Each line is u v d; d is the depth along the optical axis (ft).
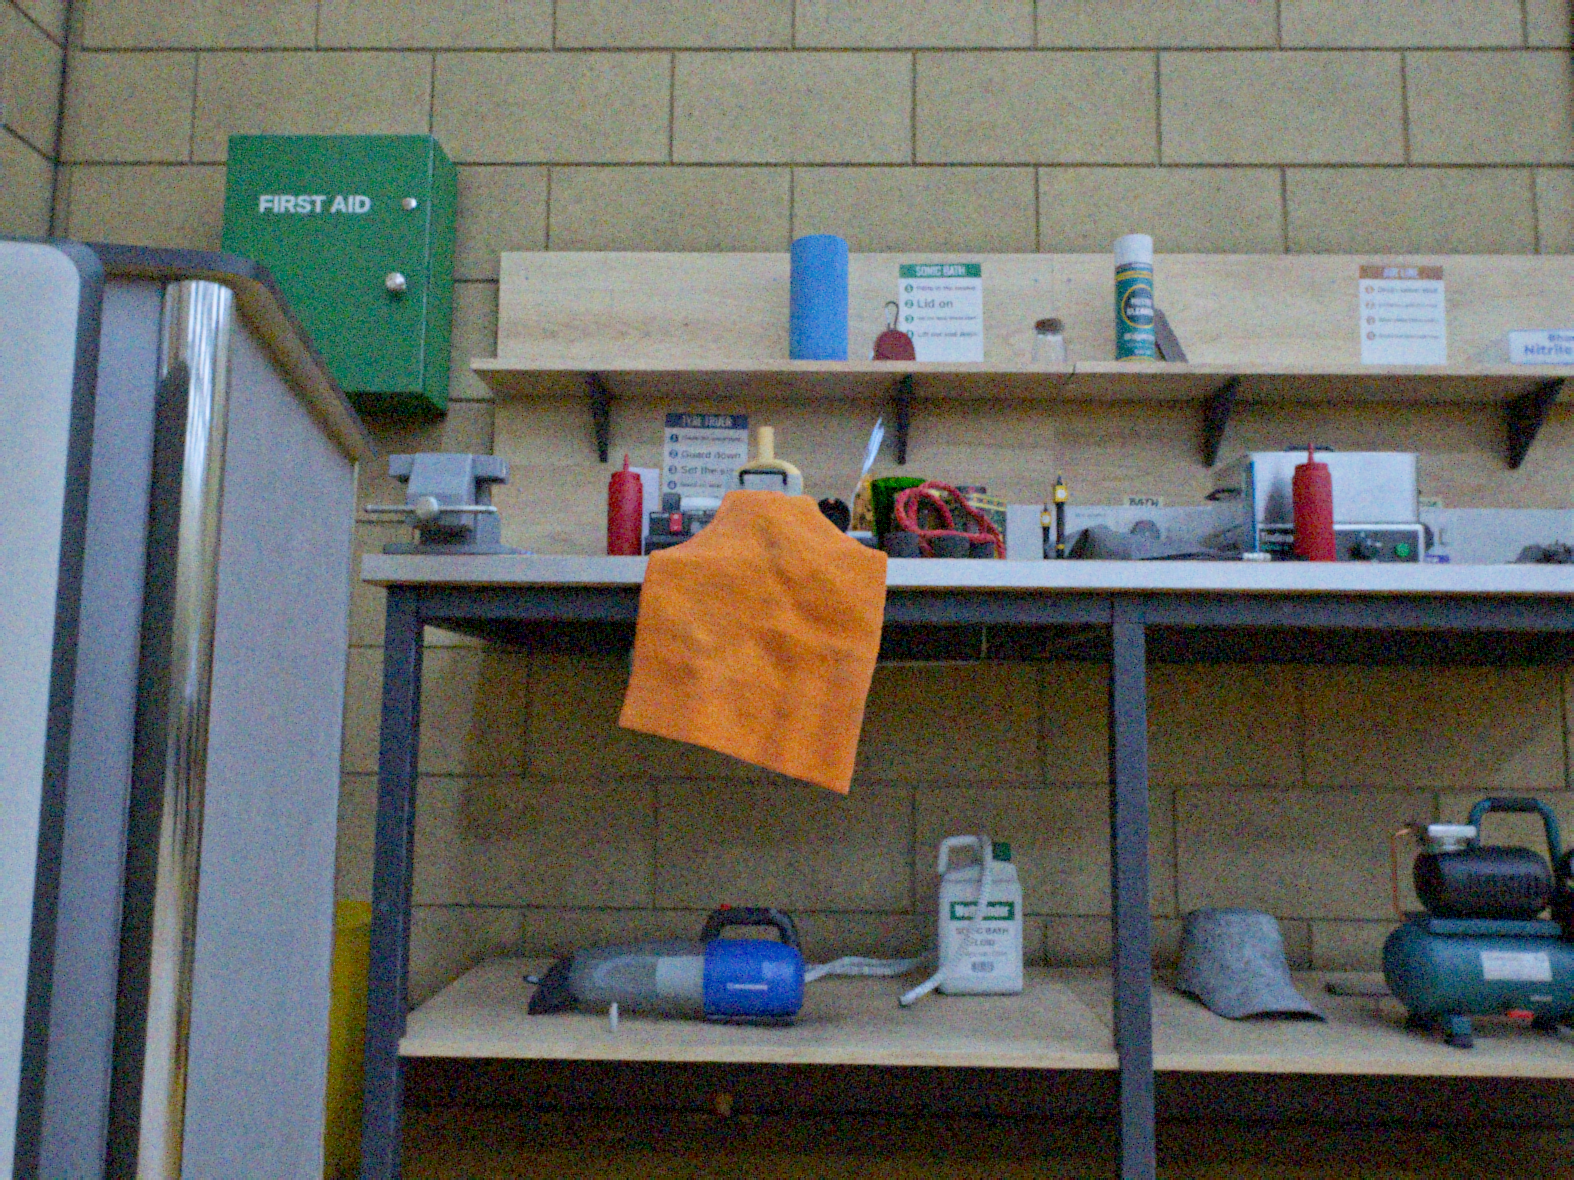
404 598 5.182
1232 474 6.218
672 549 5.195
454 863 6.955
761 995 5.293
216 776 2.046
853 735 4.862
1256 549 5.408
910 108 7.391
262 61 7.508
